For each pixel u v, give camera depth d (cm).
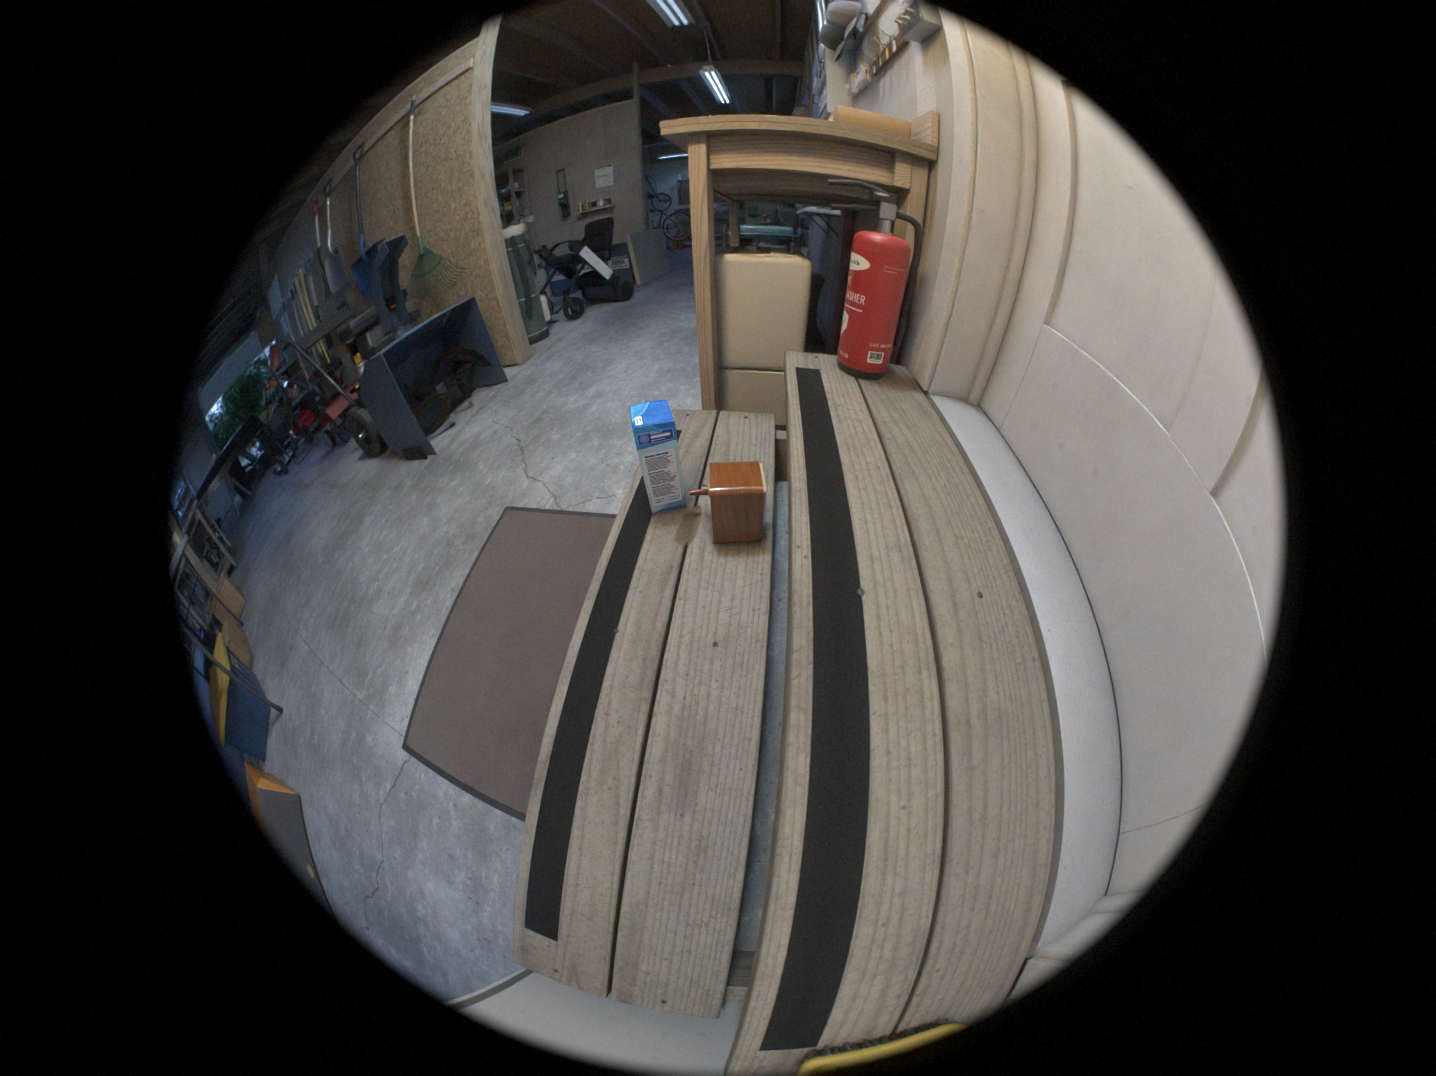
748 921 29.4
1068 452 32.7
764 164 44.4
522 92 105.8
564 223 271.5
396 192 59.4
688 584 53.4
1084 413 28.4
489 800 40.0
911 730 23.1
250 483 137.7
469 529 84.8
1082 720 18.5
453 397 142.1
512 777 43.8
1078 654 23.4
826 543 36.2
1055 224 20.6
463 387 127.5
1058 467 35.2
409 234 87.4
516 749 47.7
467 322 121.3
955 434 50.3
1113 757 13.8
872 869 15.5
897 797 19.4
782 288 72.6
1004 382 47.3
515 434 116.1
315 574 69.5
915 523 37.9
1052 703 21.8
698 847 28.6
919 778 20.2
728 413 85.2
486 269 119.0
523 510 88.4
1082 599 27.8
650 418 49.9
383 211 65.3
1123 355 19.0
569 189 236.7
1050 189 16.8
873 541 36.3
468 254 109.7
